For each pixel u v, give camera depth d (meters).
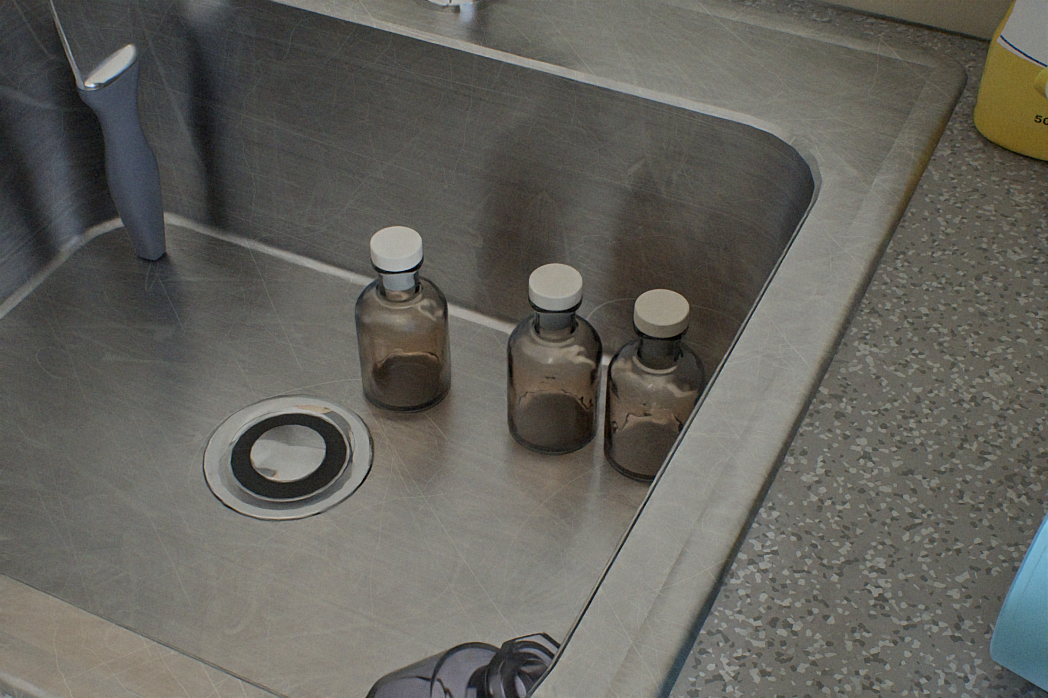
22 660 0.483
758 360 0.584
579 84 0.738
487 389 0.820
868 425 0.561
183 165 0.904
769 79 0.729
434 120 0.793
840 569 0.511
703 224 0.753
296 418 0.805
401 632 0.702
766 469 0.541
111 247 0.914
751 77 0.730
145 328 0.860
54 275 0.895
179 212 0.930
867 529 0.524
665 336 0.709
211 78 0.851
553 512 0.754
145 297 0.879
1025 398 0.570
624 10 0.778
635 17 0.773
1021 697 0.473
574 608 0.711
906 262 0.630
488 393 0.817
